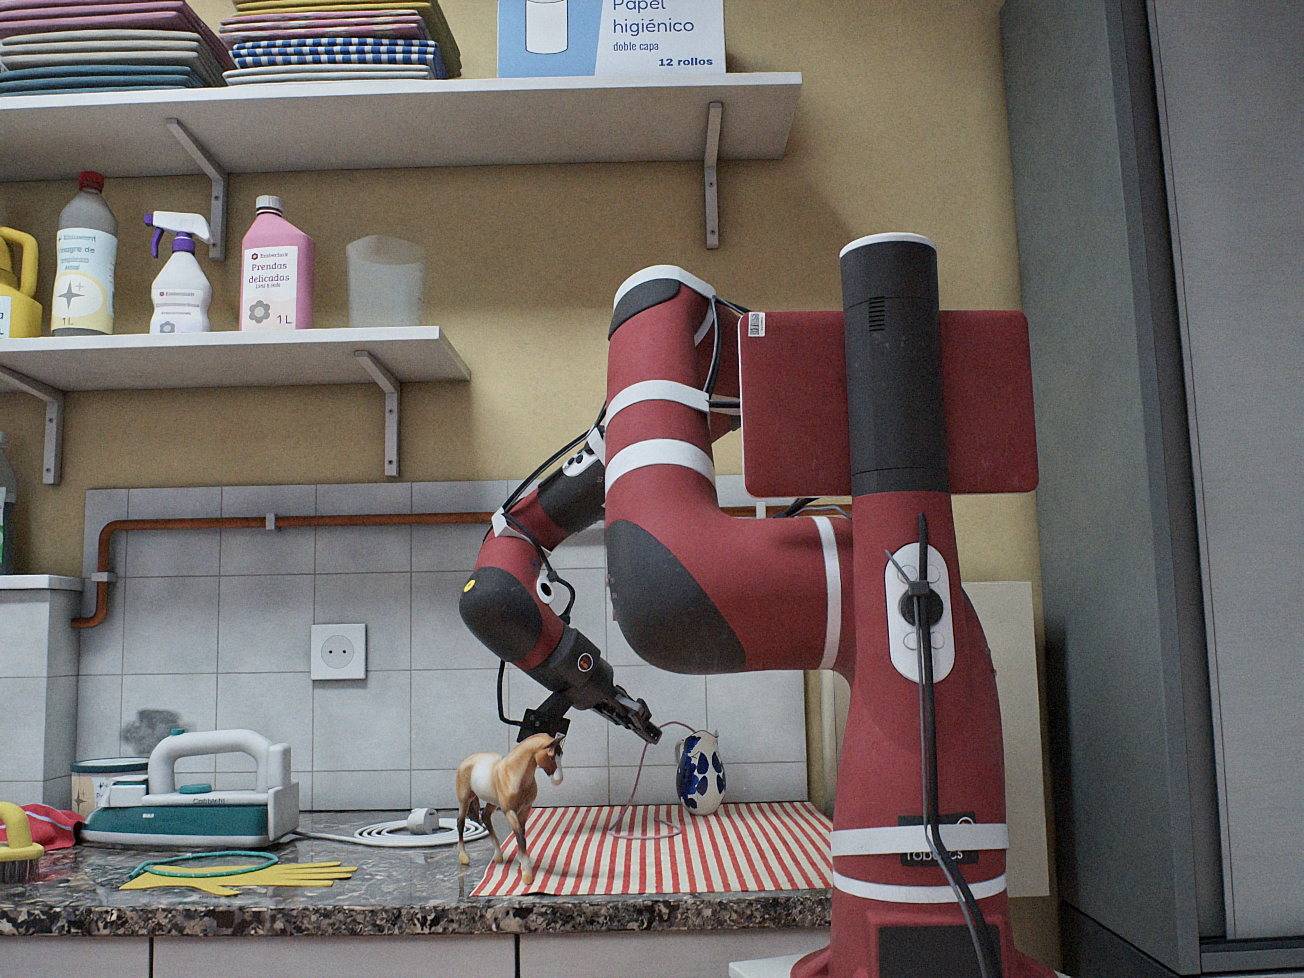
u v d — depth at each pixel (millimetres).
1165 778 1264
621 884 1123
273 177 1781
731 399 1278
